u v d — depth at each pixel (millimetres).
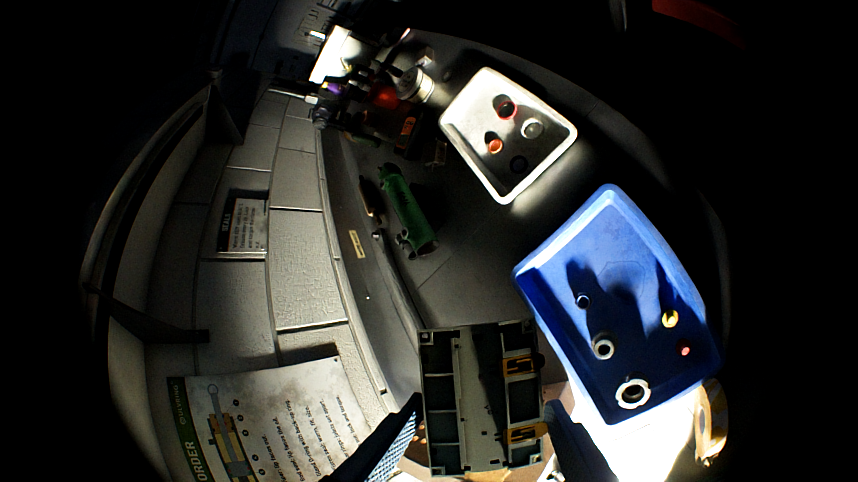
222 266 349
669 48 428
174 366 147
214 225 378
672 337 154
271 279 430
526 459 105
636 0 420
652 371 165
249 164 567
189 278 267
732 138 155
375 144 643
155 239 207
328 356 410
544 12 938
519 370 137
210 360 220
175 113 176
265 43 2645
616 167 222
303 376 339
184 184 339
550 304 286
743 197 313
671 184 168
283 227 540
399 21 2490
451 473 104
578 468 54
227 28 1622
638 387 168
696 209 143
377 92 515
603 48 736
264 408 240
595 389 213
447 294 434
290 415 265
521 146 320
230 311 312
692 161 439
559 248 280
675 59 430
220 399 187
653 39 480
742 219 328
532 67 295
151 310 154
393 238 573
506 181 341
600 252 239
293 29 2781
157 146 156
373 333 475
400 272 549
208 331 247
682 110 424
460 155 416
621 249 218
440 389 136
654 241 173
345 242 603
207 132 436
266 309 379
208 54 1759
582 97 243
